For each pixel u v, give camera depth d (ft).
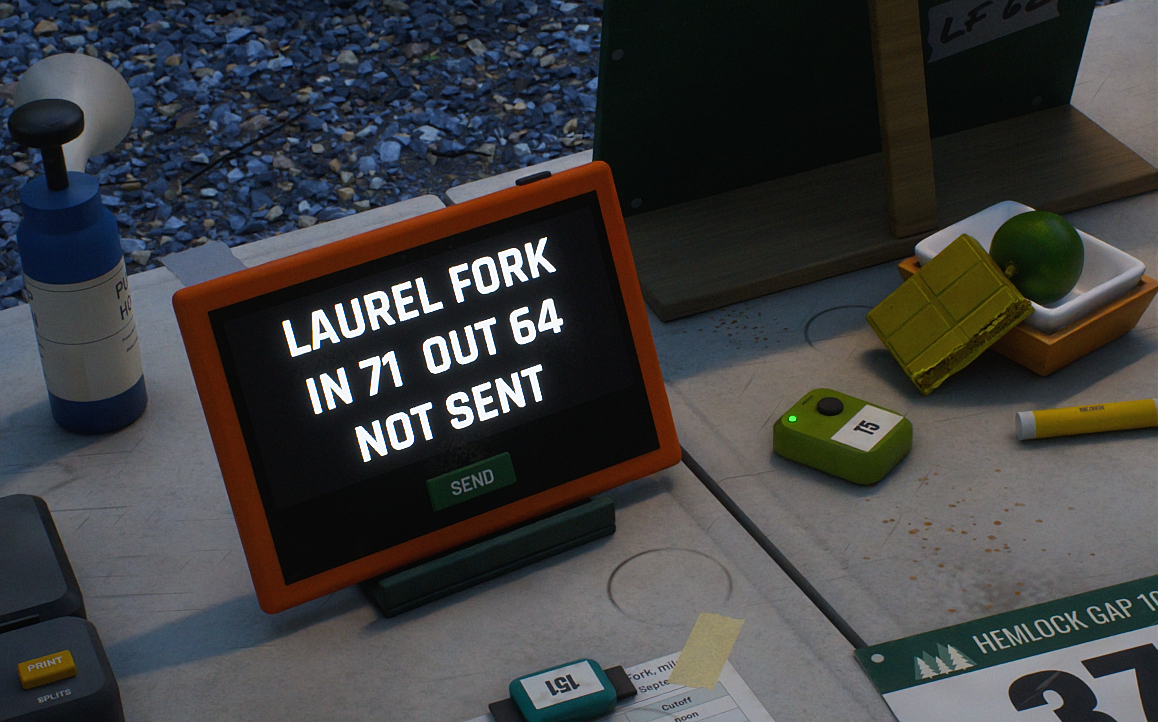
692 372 4.918
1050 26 5.472
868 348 4.964
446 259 4.352
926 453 4.661
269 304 4.221
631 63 5.025
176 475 4.699
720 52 5.107
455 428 4.387
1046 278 4.808
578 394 4.485
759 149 5.364
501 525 4.446
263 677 4.205
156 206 10.541
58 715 3.646
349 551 4.321
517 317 4.420
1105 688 4.090
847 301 5.112
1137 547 4.404
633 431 4.541
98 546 4.527
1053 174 5.419
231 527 4.557
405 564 4.378
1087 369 4.872
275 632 4.302
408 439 4.350
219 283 4.187
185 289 4.173
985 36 5.405
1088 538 4.430
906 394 4.825
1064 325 4.792
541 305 4.439
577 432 4.492
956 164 5.474
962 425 4.732
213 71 11.539
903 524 4.484
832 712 4.075
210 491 4.652
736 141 5.316
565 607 4.326
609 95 5.063
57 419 4.837
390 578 4.297
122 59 11.681
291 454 4.259
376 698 4.149
